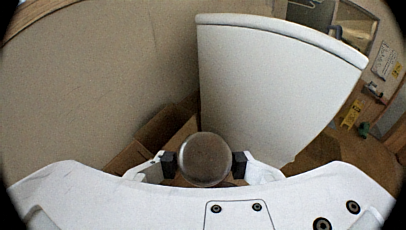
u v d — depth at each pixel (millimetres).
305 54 121
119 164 264
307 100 156
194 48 356
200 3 276
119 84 209
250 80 210
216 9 345
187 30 296
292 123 200
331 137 1157
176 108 347
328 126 1310
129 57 203
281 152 261
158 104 331
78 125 152
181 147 74
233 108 281
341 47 77
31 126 61
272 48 150
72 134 142
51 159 99
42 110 80
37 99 69
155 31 222
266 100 212
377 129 928
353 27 1173
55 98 100
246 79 214
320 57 108
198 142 75
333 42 83
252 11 620
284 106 193
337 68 96
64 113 121
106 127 212
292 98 174
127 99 239
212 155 71
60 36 74
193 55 368
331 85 114
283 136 231
